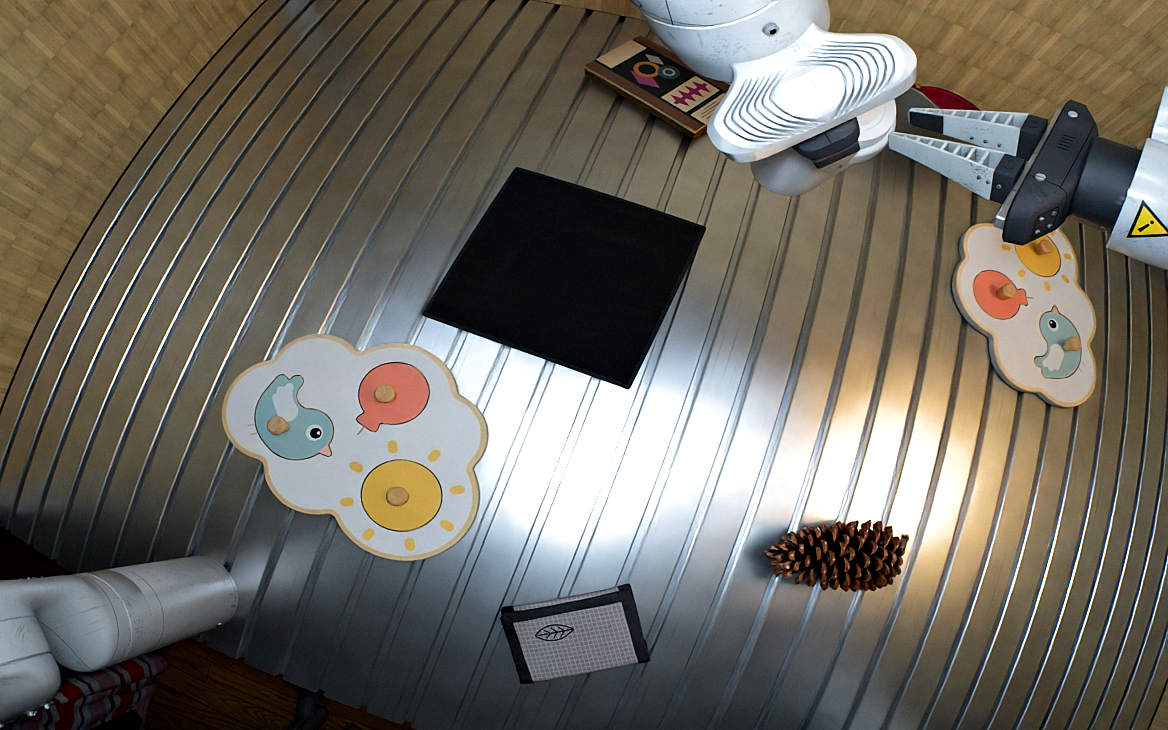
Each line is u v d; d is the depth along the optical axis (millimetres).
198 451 559
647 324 592
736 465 559
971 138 292
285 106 668
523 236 616
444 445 552
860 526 542
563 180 633
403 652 512
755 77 206
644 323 592
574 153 644
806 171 374
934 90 577
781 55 199
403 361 572
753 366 586
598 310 595
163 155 654
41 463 552
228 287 610
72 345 589
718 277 606
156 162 660
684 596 528
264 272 608
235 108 670
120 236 624
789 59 198
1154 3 354
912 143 295
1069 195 229
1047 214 235
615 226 619
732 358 585
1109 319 600
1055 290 597
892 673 503
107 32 506
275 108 671
